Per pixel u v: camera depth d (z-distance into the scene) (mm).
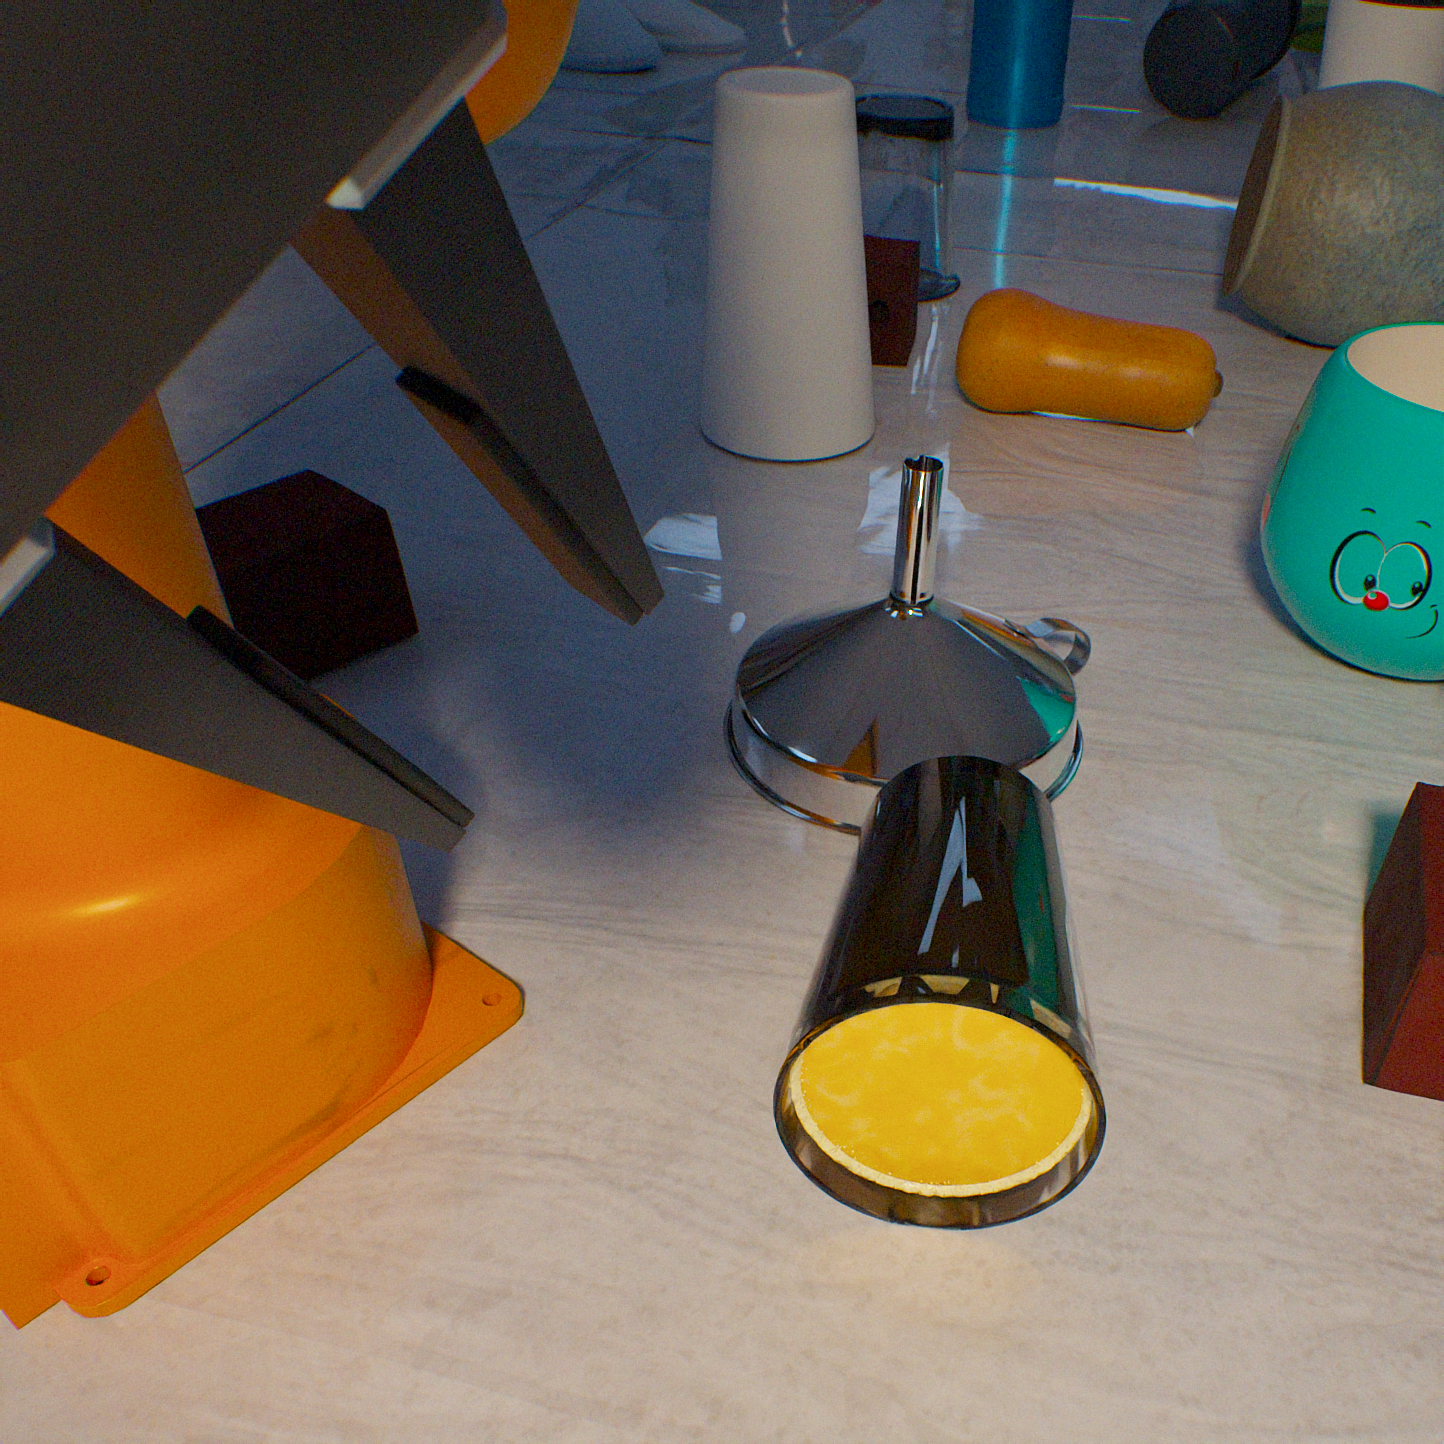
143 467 251
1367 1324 311
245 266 57
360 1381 291
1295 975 395
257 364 704
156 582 260
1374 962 384
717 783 453
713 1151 340
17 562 85
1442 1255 325
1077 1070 302
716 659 510
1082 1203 332
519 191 954
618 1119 346
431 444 640
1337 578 471
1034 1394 295
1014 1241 324
